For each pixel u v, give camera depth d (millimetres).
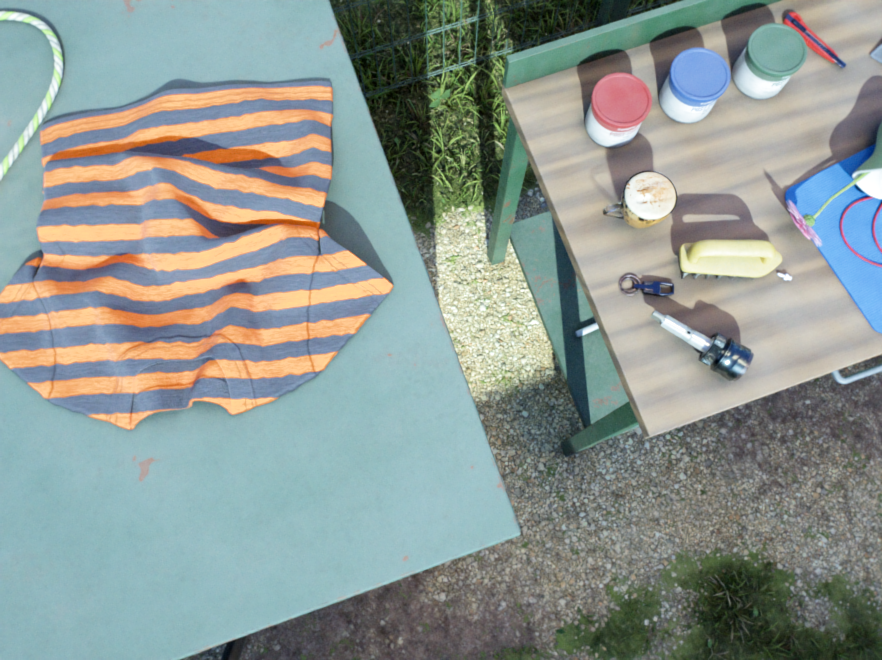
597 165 1274
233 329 606
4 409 615
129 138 667
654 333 1199
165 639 570
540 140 1287
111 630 572
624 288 1219
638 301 1213
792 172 1267
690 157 1276
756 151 1277
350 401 614
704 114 1275
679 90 1217
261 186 627
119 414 607
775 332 1197
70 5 712
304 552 584
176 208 616
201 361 616
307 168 645
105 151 667
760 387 1175
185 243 612
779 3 1350
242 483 598
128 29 705
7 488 599
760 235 1239
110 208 635
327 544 586
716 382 1178
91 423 612
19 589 580
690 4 1259
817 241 1200
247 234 620
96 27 706
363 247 647
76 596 578
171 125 668
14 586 581
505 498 593
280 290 620
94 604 577
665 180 1172
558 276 1938
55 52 691
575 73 1319
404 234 650
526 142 1291
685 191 1260
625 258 1232
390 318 631
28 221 657
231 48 698
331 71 691
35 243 652
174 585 579
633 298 1214
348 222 653
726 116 1295
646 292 1206
